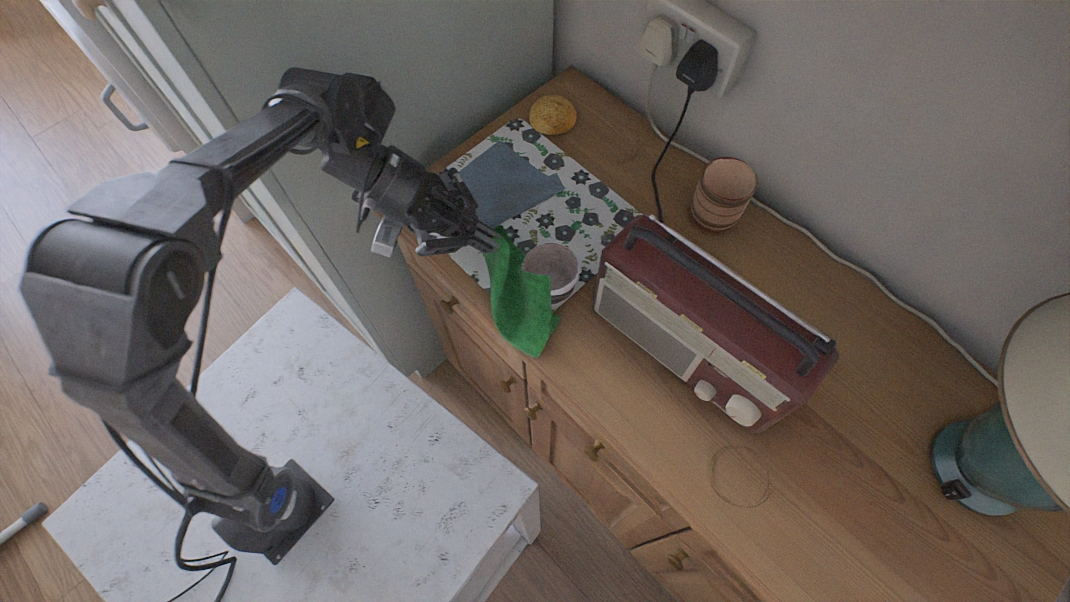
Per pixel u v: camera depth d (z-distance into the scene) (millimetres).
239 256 1778
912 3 556
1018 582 637
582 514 1434
